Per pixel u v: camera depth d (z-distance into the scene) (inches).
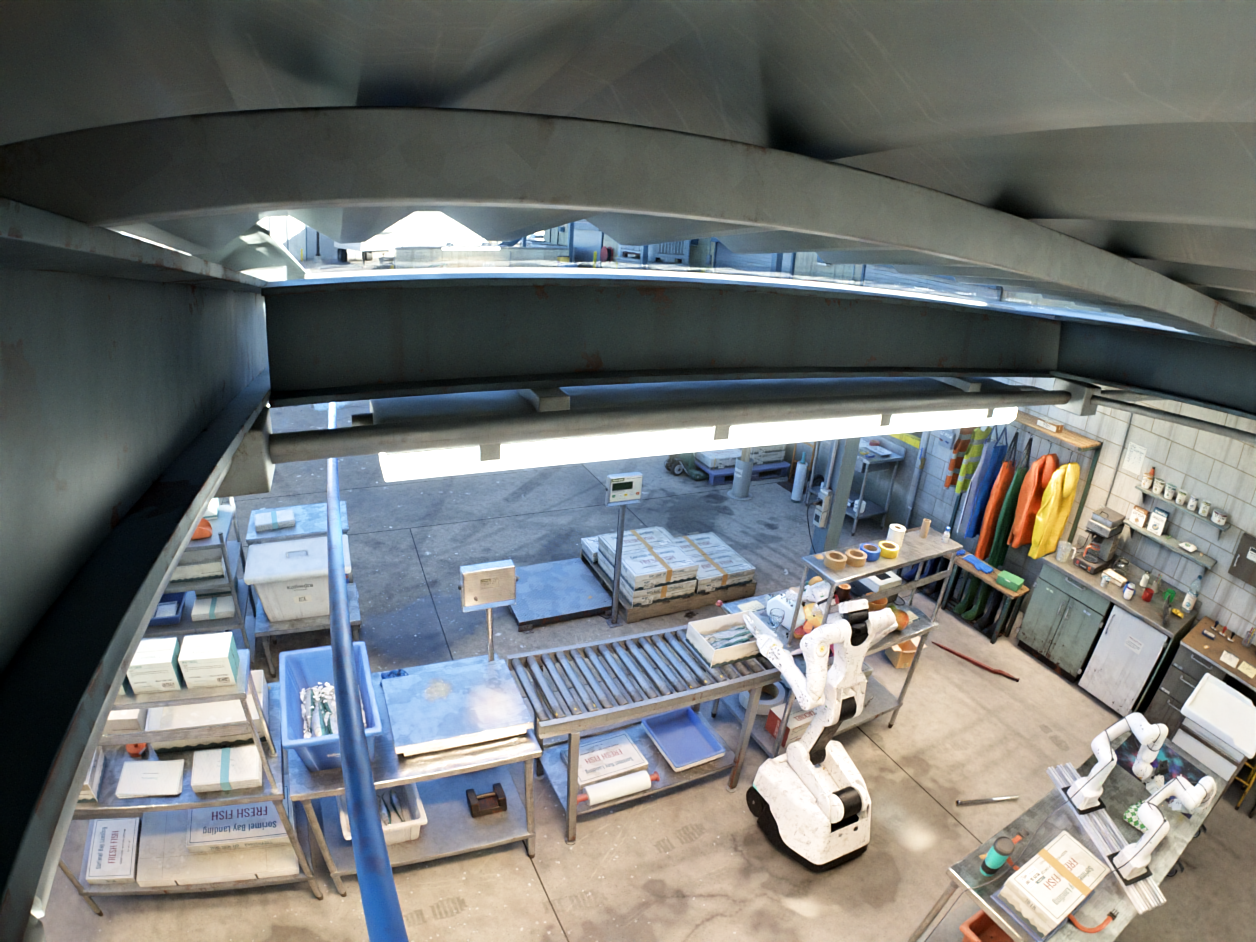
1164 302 17.44
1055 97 5.87
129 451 11.02
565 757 129.06
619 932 99.70
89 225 5.93
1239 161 7.19
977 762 140.15
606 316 33.45
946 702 163.28
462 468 30.93
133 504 11.02
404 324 29.31
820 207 10.18
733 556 217.72
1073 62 5.18
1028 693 164.85
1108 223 15.80
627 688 115.38
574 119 8.07
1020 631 185.24
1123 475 167.68
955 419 45.23
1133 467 163.89
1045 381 192.52
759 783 123.35
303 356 27.78
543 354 32.81
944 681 172.29
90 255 6.36
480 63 7.08
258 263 47.26
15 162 5.09
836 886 109.11
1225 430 35.59
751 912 104.22
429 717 101.82
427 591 204.40
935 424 44.37
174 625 139.71
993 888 72.55
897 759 143.28
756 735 140.41
